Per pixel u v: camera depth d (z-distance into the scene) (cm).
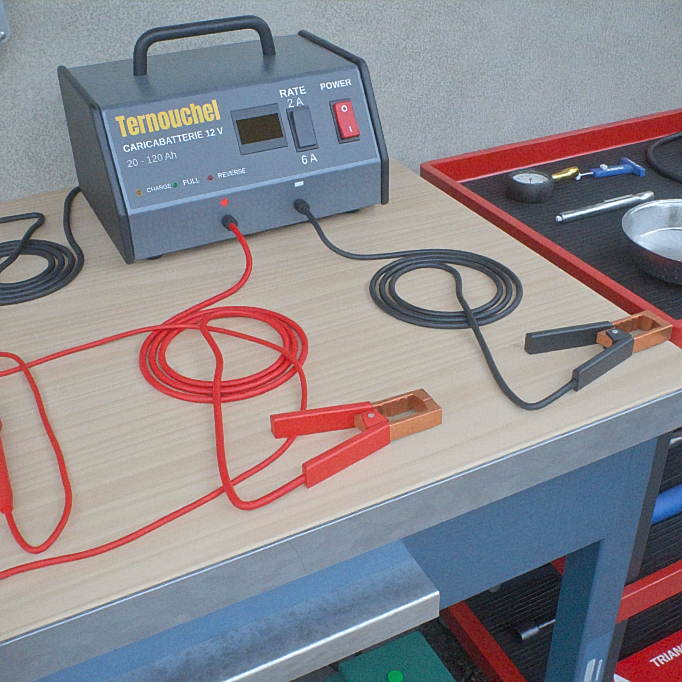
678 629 131.7
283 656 51.9
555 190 105.3
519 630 128.9
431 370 62.7
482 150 108.6
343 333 67.2
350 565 55.6
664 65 123.3
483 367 62.9
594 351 64.3
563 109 118.9
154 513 51.1
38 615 44.9
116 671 50.7
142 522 50.5
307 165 79.3
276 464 54.6
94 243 81.3
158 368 62.9
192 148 75.3
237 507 50.6
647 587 93.2
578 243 93.4
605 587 75.5
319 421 56.4
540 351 64.0
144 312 70.5
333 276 74.8
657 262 83.1
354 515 50.9
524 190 101.4
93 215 86.6
